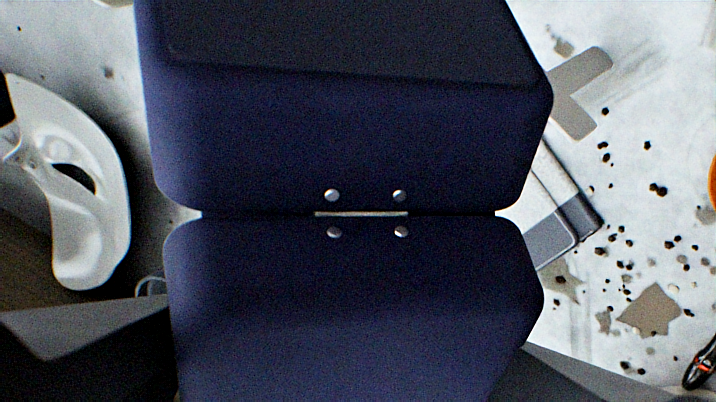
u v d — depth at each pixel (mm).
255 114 93
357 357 114
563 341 526
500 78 106
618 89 414
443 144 106
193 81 89
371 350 114
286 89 93
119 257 624
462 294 112
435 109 101
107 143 593
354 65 98
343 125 99
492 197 118
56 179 651
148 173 611
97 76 575
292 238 106
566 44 412
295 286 102
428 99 101
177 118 92
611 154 436
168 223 634
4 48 602
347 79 97
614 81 413
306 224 108
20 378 68
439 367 125
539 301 119
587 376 111
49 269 687
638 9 387
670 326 483
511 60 109
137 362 100
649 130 419
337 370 116
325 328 106
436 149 107
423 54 104
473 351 123
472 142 108
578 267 488
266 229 105
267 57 93
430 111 101
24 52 595
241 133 95
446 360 123
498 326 119
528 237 474
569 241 464
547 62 422
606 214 458
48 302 661
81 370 82
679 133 413
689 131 410
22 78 550
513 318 118
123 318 98
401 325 110
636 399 101
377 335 111
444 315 112
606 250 472
